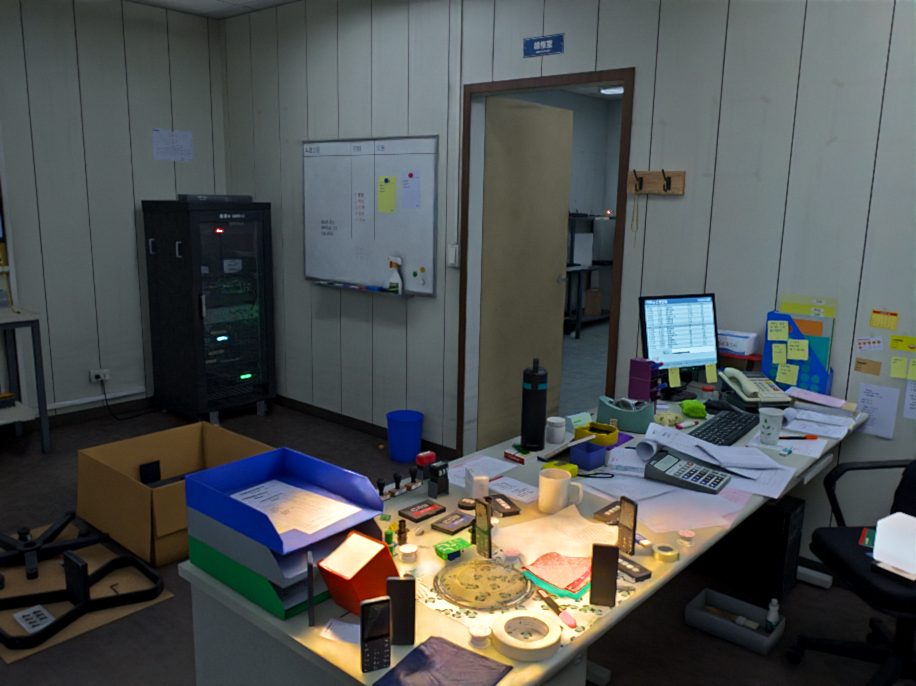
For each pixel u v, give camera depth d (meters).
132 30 4.900
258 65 5.116
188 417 5.149
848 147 2.835
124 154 4.975
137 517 3.125
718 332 3.168
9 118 4.440
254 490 1.677
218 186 5.520
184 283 4.794
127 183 5.017
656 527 1.856
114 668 2.454
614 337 3.591
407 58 4.224
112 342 5.093
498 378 4.551
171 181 5.244
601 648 2.618
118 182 4.971
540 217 4.664
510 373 4.644
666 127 3.290
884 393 2.866
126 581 2.984
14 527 3.446
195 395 4.892
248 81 5.213
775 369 3.038
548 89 3.751
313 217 4.931
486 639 1.360
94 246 4.913
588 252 8.767
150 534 3.103
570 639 1.381
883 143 2.758
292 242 5.132
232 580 1.519
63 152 4.690
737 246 3.157
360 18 4.423
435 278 4.292
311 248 4.988
